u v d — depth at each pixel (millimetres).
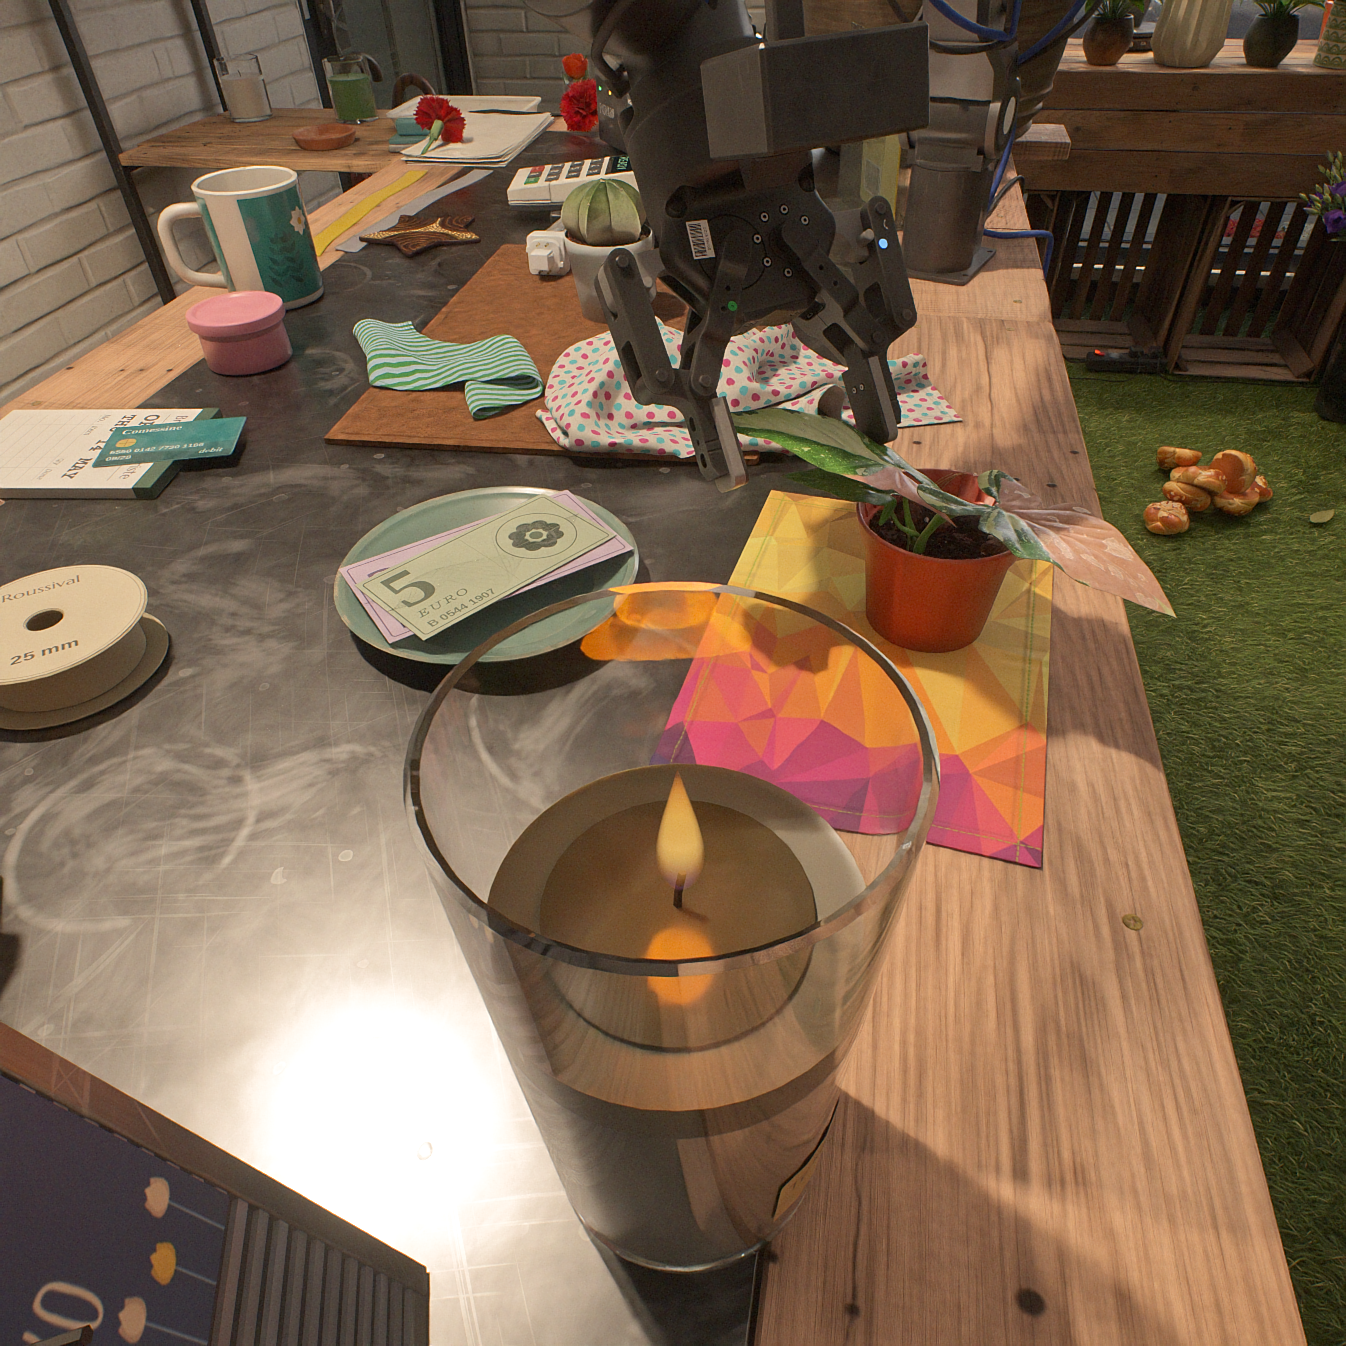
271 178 804
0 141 1480
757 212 403
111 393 696
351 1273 230
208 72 1905
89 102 1603
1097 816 379
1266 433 2457
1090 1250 264
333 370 717
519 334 749
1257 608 1919
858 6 988
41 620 452
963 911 348
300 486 589
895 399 429
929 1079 301
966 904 350
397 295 833
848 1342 249
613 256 382
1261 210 3831
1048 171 2443
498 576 474
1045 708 424
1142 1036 310
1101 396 2636
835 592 492
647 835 228
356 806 392
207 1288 172
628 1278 262
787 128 313
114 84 1679
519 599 488
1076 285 2948
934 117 760
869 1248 266
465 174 1128
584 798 239
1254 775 1588
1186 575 2008
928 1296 257
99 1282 151
